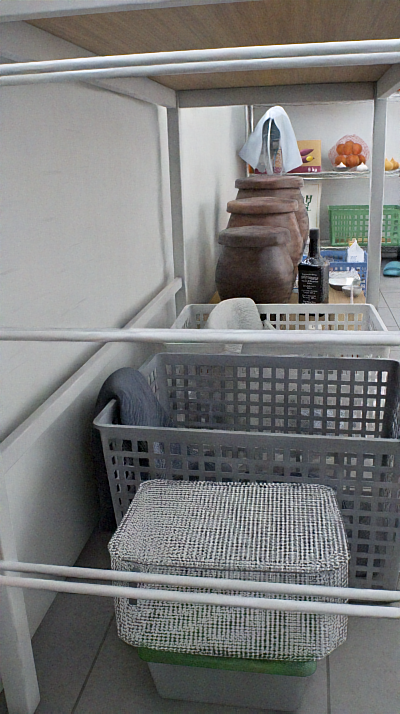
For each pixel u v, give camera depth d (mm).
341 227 3753
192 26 750
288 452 825
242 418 1275
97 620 876
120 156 1213
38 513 865
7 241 762
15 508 795
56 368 921
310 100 1428
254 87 1440
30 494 839
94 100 1058
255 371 1245
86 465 1056
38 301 855
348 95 1412
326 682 756
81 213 1011
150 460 872
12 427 784
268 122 3065
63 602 915
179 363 1169
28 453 831
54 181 899
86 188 1031
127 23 719
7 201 759
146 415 954
